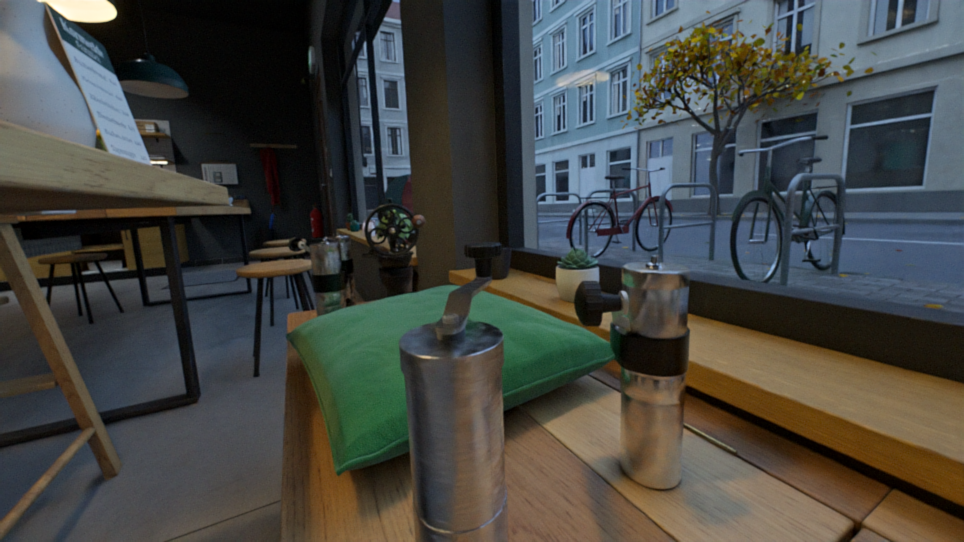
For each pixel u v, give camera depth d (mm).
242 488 926
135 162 257
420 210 1336
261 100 5188
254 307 2715
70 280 4025
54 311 2850
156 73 2321
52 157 172
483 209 1110
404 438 313
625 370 312
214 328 2249
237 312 2596
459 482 161
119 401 1395
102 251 4569
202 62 4843
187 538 788
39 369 1733
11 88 255
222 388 1465
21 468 1037
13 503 908
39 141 164
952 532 258
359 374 356
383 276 809
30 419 1294
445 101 1037
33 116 262
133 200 288
